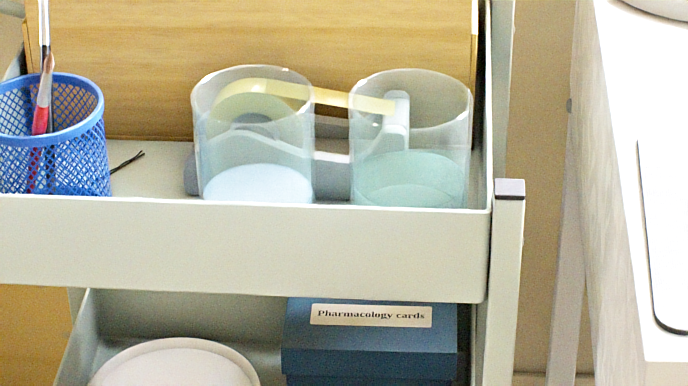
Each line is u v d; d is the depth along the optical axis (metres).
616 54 0.941
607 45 0.951
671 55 0.940
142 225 0.876
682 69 0.924
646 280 0.740
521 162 1.379
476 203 0.977
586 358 1.506
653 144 0.841
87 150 0.956
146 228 0.877
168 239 0.880
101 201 0.868
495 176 1.162
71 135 0.873
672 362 0.688
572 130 1.167
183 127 1.037
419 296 0.891
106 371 1.243
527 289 1.461
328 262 0.881
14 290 1.489
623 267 0.789
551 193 1.396
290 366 1.167
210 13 0.986
